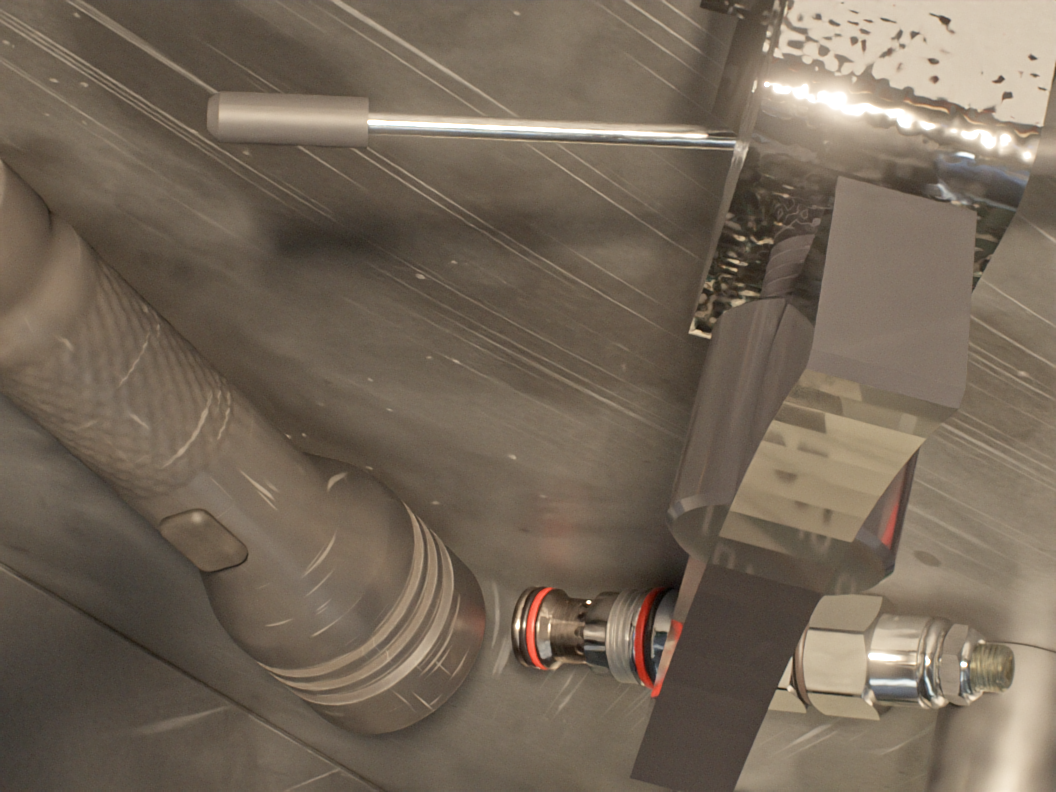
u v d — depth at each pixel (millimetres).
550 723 668
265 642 523
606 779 701
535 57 380
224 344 502
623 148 398
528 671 635
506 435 508
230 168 436
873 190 205
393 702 541
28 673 664
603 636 552
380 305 469
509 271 444
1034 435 451
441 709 681
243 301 482
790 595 248
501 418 501
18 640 662
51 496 606
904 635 524
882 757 627
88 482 591
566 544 552
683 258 425
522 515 544
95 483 591
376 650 528
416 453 528
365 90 401
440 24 379
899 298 193
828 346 186
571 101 389
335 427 526
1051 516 479
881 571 237
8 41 415
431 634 538
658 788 697
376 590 521
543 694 648
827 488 221
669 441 491
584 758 689
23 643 663
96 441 475
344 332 483
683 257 424
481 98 395
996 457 463
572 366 472
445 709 680
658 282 434
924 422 194
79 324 457
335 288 467
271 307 481
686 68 373
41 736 666
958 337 190
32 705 664
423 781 748
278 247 458
